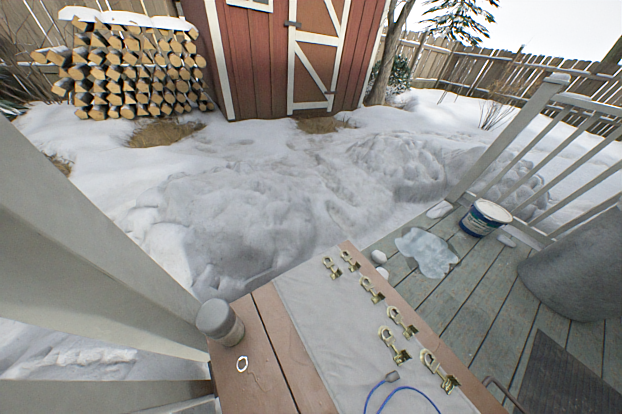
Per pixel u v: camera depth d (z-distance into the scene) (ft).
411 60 19.363
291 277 1.482
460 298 3.220
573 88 15.755
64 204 0.539
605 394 2.344
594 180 3.204
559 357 2.644
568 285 2.954
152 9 8.253
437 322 2.884
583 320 3.031
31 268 0.472
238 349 1.114
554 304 3.173
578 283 2.841
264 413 0.928
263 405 0.949
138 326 0.892
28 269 0.469
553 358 2.628
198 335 1.364
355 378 1.065
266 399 0.967
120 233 0.782
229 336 0.945
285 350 1.135
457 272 3.621
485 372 2.451
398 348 1.198
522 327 2.942
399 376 1.060
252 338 1.163
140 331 0.928
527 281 3.522
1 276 0.444
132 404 0.611
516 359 2.595
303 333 1.209
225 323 0.826
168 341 1.165
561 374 2.485
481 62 20.127
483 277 3.597
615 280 2.492
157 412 0.778
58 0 6.781
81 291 0.599
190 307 1.290
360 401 0.995
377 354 1.164
